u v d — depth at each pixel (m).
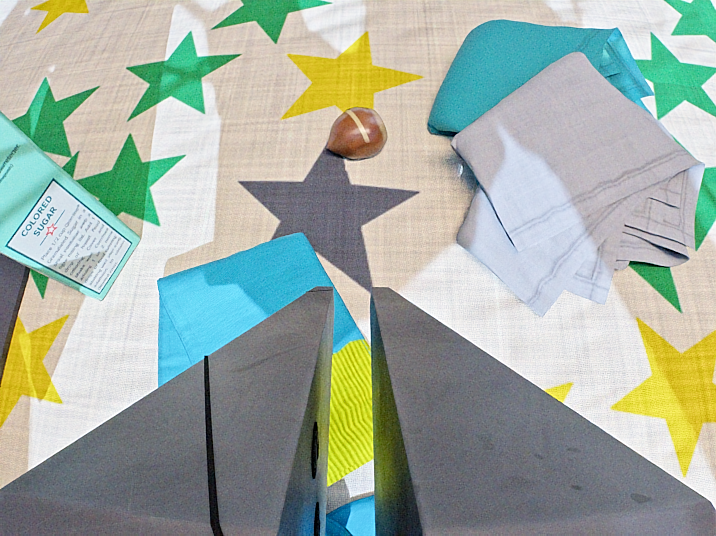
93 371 0.180
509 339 0.174
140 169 0.223
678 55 0.232
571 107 0.180
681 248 0.173
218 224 0.205
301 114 0.228
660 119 0.213
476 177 0.181
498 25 0.215
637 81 0.207
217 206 0.209
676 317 0.171
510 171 0.180
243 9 0.270
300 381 0.054
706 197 0.193
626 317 0.173
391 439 0.052
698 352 0.164
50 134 0.241
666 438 0.152
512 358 0.171
